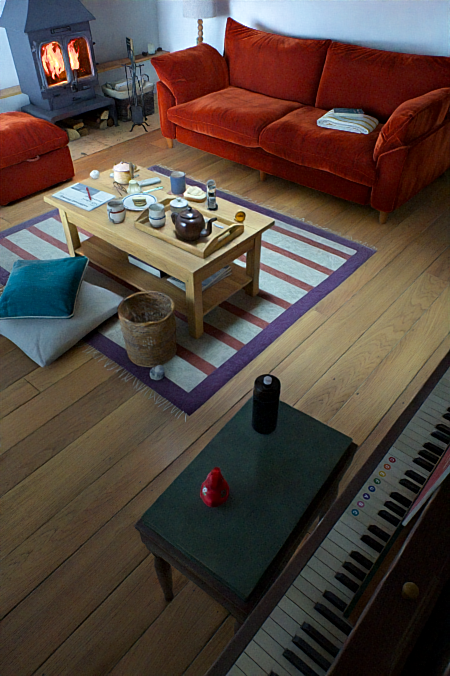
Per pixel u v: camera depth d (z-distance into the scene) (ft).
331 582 2.971
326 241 10.381
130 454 6.497
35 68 13.092
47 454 6.498
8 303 7.563
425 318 8.553
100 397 7.225
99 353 7.919
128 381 7.460
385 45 12.882
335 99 12.207
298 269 9.618
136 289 9.135
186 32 16.710
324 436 4.603
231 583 3.629
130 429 6.799
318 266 9.696
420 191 12.135
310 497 4.142
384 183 10.308
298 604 2.879
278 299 8.918
